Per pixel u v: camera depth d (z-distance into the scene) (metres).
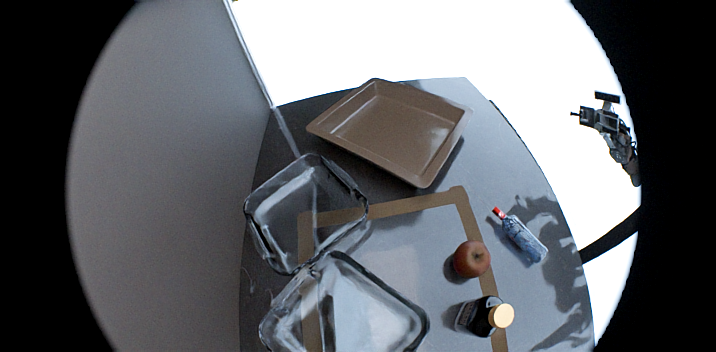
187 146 0.301
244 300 0.367
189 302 0.235
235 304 0.351
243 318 0.345
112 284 0.110
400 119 0.573
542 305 0.256
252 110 0.583
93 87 0.086
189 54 0.282
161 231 0.220
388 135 0.543
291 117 0.680
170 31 0.209
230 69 0.452
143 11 0.123
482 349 0.250
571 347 0.171
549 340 0.208
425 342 0.284
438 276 0.345
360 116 0.605
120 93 0.139
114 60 0.109
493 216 0.384
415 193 0.447
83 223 0.086
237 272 0.393
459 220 0.396
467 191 0.427
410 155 0.495
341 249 0.405
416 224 0.408
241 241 0.438
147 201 0.201
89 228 0.095
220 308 0.303
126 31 0.108
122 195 0.156
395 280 0.356
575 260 0.274
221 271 0.342
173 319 0.189
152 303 0.164
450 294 0.322
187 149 0.301
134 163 0.180
